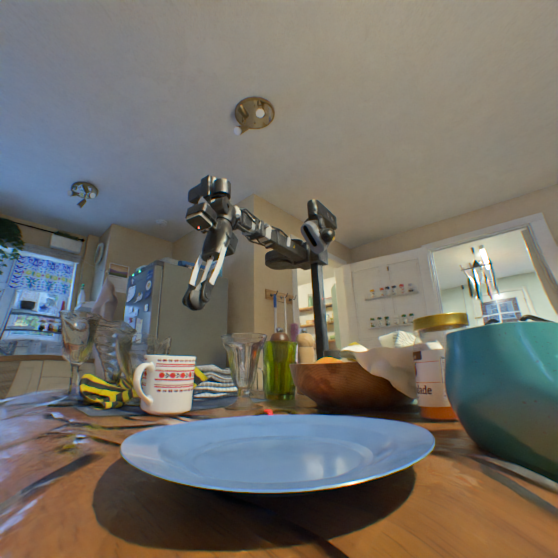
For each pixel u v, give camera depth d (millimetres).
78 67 1409
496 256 4122
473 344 194
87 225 3004
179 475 119
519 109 1732
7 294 2724
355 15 1213
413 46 1333
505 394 171
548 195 2473
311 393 468
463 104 1627
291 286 2692
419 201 2724
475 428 190
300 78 1484
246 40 1269
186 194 2561
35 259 2789
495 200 2629
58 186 2283
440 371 300
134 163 2123
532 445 171
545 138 1978
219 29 1230
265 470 162
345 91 1563
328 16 1205
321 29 1239
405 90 1528
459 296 5788
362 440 210
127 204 2672
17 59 1454
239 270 2494
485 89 1574
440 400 293
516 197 2586
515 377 170
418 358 328
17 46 1413
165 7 1190
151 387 410
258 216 2549
